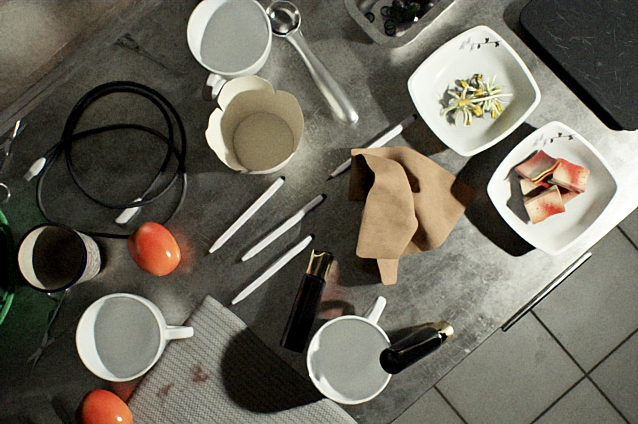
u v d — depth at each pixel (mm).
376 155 976
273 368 959
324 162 980
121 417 911
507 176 961
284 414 956
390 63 989
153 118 984
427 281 970
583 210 962
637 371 1811
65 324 966
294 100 861
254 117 976
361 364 956
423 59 989
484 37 961
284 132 974
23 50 492
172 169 980
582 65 970
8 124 495
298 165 980
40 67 476
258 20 966
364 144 982
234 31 984
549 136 957
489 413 1805
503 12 993
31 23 493
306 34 991
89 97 986
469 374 1811
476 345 964
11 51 492
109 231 974
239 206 976
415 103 950
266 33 963
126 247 973
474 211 976
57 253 959
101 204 967
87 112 985
